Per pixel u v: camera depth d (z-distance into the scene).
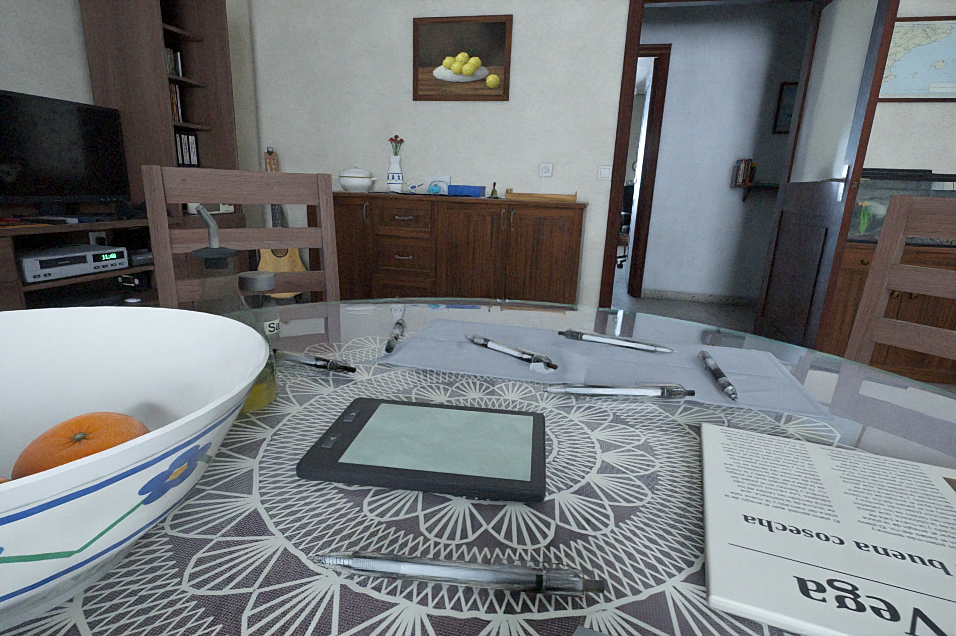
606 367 0.550
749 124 4.142
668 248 4.518
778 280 2.921
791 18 3.906
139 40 2.410
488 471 0.325
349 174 3.354
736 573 0.249
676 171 4.353
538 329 0.686
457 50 3.298
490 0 3.192
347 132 3.619
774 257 3.047
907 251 2.638
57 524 0.170
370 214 3.230
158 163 2.548
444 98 3.387
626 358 0.582
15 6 2.203
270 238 1.248
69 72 2.445
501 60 3.250
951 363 2.713
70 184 2.324
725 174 4.270
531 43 3.196
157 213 1.092
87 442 0.253
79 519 0.177
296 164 3.771
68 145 2.298
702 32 4.066
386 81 3.467
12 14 2.195
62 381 0.325
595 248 3.405
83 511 0.175
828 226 2.351
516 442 0.364
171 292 1.126
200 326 0.334
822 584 0.244
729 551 0.264
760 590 0.239
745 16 3.972
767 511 0.299
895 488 0.329
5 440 0.302
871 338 1.061
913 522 0.294
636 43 3.050
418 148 3.526
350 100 3.558
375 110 3.533
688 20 4.069
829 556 0.264
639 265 4.597
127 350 0.337
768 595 0.236
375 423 0.384
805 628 0.221
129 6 2.380
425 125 3.476
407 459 0.336
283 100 3.675
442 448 0.351
